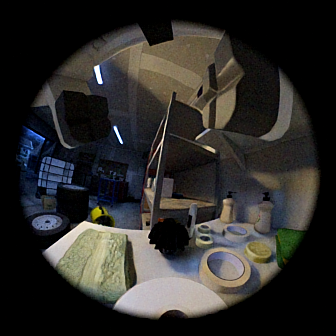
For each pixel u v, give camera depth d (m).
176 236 0.125
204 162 0.610
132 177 3.543
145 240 0.167
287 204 0.096
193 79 0.680
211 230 0.237
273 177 0.178
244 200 0.296
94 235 0.101
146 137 2.493
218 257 0.098
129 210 2.112
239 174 0.358
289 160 0.111
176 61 0.457
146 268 0.079
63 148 2.130
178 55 0.374
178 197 0.685
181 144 0.398
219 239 0.173
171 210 0.324
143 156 3.399
